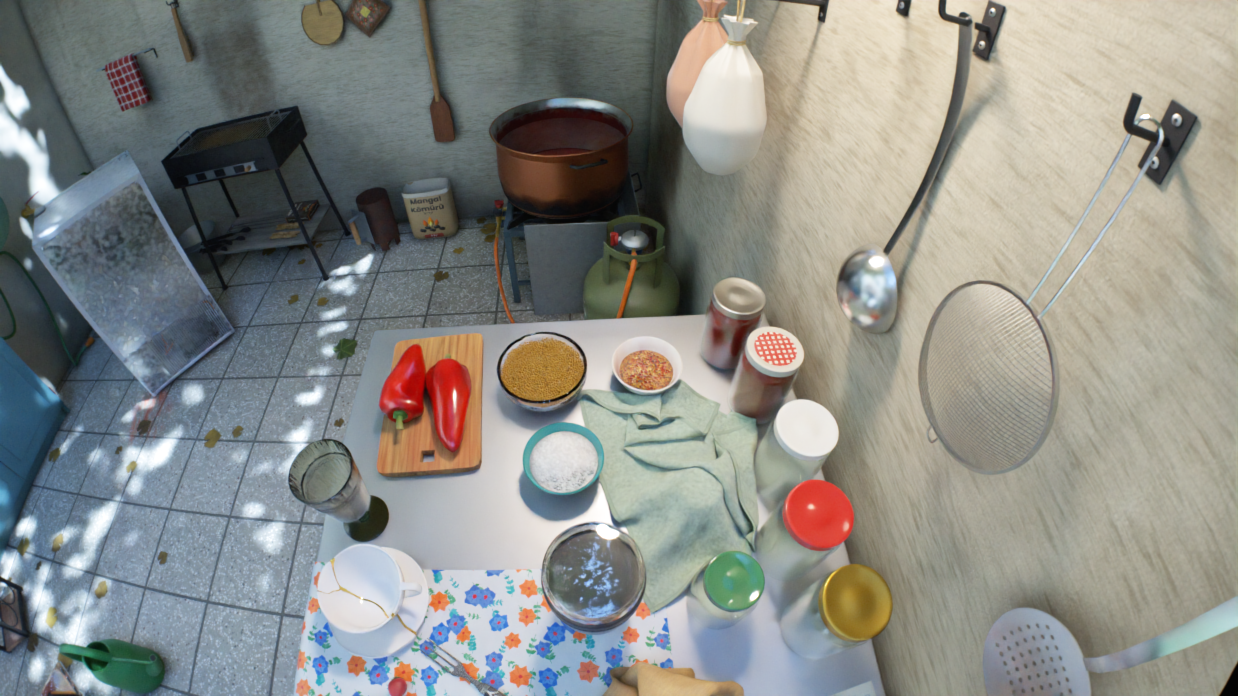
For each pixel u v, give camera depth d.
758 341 0.675
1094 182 0.240
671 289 1.426
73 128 1.631
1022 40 0.277
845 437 0.642
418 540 0.608
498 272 1.869
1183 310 0.179
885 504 0.536
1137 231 0.210
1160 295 0.196
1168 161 0.176
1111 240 0.232
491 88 1.952
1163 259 0.191
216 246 1.964
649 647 0.521
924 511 0.458
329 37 1.650
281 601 1.156
